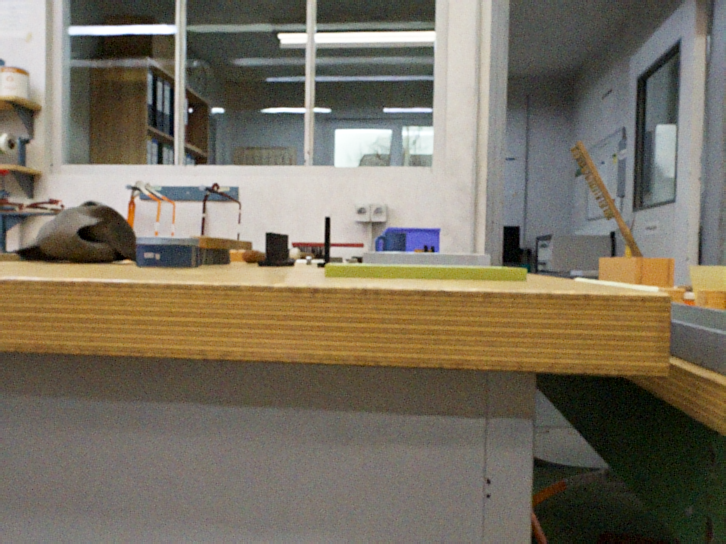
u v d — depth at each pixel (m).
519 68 4.933
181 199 2.483
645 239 2.951
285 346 0.341
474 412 0.495
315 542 0.511
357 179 2.417
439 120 2.421
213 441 0.517
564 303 0.325
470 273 0.458
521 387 0.486
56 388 0.530
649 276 0.978
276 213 2.454
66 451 0.531
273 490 0.513
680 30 2.578
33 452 0.534
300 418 0.509
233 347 0.344
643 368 0.322
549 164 5.205
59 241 0.717
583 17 3.874
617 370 0.324
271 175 2.495
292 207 2.446
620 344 0.323
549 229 5.220
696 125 2.439
